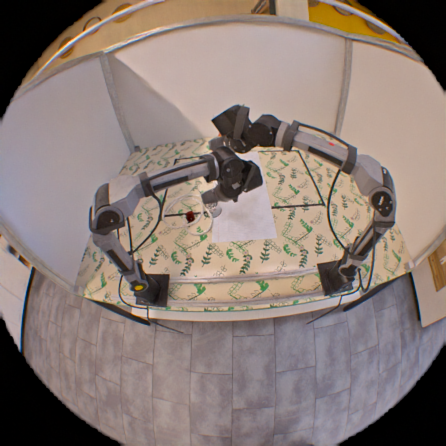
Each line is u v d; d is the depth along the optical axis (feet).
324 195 2.870
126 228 2.768
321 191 2.929
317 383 2.852
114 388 2.793
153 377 3.212
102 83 2.606
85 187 2.644
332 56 2.511
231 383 3.161
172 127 4.000
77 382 2.541
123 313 3.139
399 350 2.632
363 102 2.645
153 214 2.900
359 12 0.601
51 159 1.742
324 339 3.566
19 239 1.090
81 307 4.304
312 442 1.542
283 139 1.110
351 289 1.820
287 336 3.782
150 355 3.604
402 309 3.410
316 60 2.678
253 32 2.328
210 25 2.187
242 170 1.457
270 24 2.143
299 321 3.973
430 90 0.829
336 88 3.127
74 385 2.412
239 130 1.238
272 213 2.725
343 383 2.652
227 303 1.935
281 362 3.388
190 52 2.650
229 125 1.254
